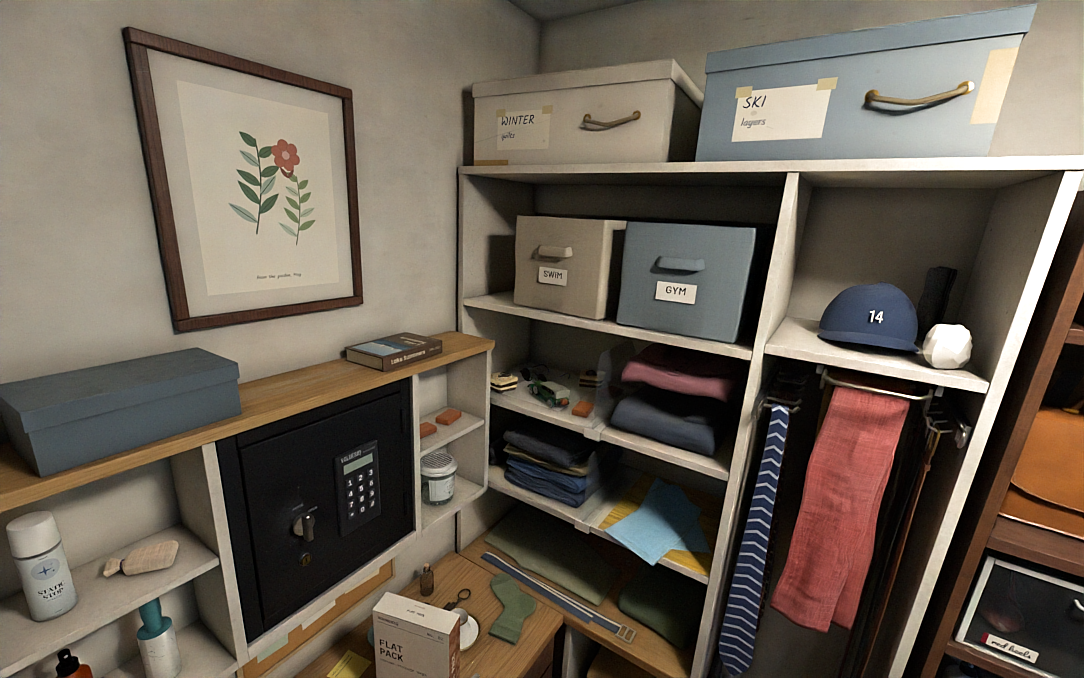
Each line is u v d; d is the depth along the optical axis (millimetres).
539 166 1108
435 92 1152
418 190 1167
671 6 1225
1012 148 933
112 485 759
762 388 1022
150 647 764
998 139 942
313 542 926
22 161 610
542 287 1204
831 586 965
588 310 1135
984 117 692
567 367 1644
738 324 960
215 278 816
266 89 825
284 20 837
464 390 1364
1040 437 790
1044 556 751
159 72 699
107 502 758
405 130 1100
